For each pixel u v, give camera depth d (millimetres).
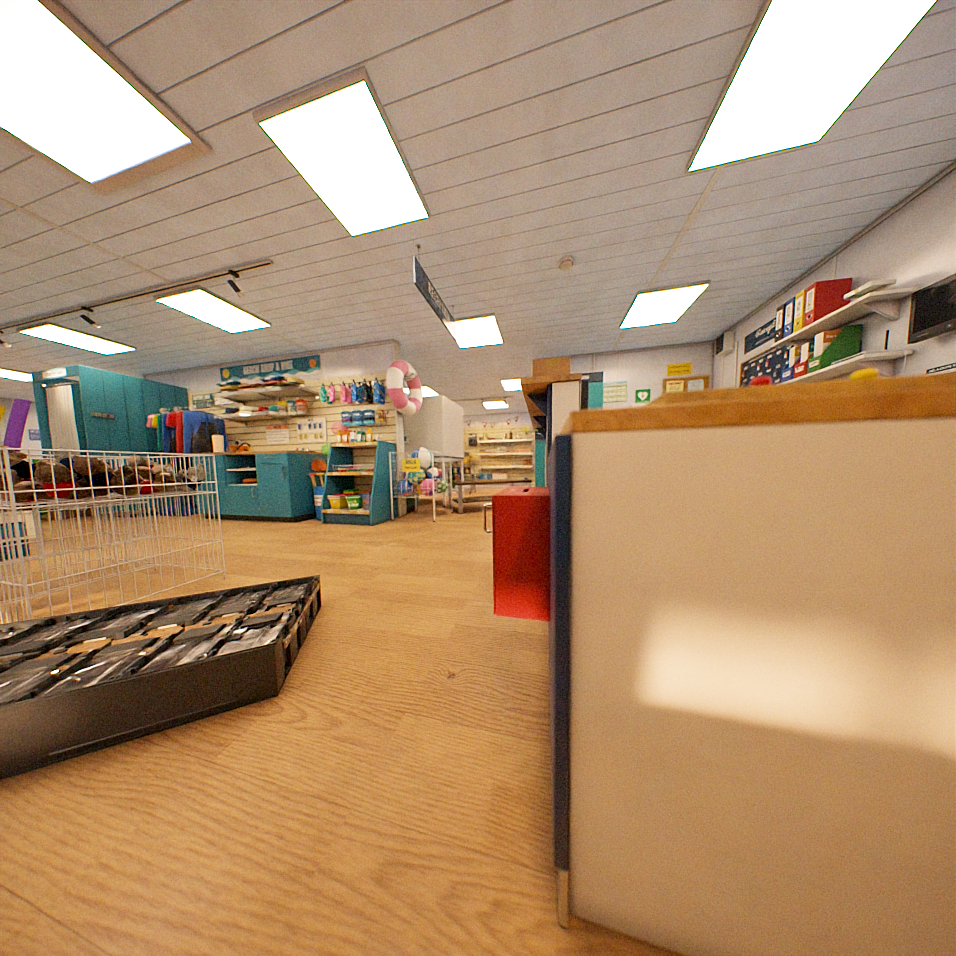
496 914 360
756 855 301
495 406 6592
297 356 3484
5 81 1021
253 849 425
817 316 1849
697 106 1130
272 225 1652
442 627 1007
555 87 1067
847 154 1315
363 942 340
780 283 2257
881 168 1380
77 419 3548
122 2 859
